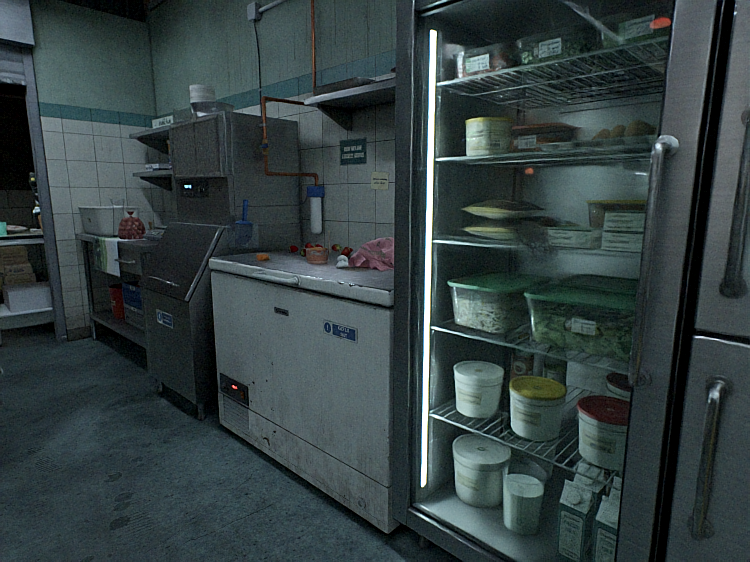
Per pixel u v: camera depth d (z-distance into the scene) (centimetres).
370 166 234.8
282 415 187.4
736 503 84.0
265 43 280.9
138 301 320.8
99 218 334.1
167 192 401.7
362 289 145.2
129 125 382.3
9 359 330.2
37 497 179.3
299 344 173.1
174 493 181.1
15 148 525.2
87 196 366.8
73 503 175.7
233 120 228.4
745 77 75.7
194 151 246.9
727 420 83.3
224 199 234.7
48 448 213.9
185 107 359.9
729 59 76.9
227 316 208.2
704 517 83.5
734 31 76.0
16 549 153.3
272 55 277.7
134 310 326.5
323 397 167.1
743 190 73.4
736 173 78.0
